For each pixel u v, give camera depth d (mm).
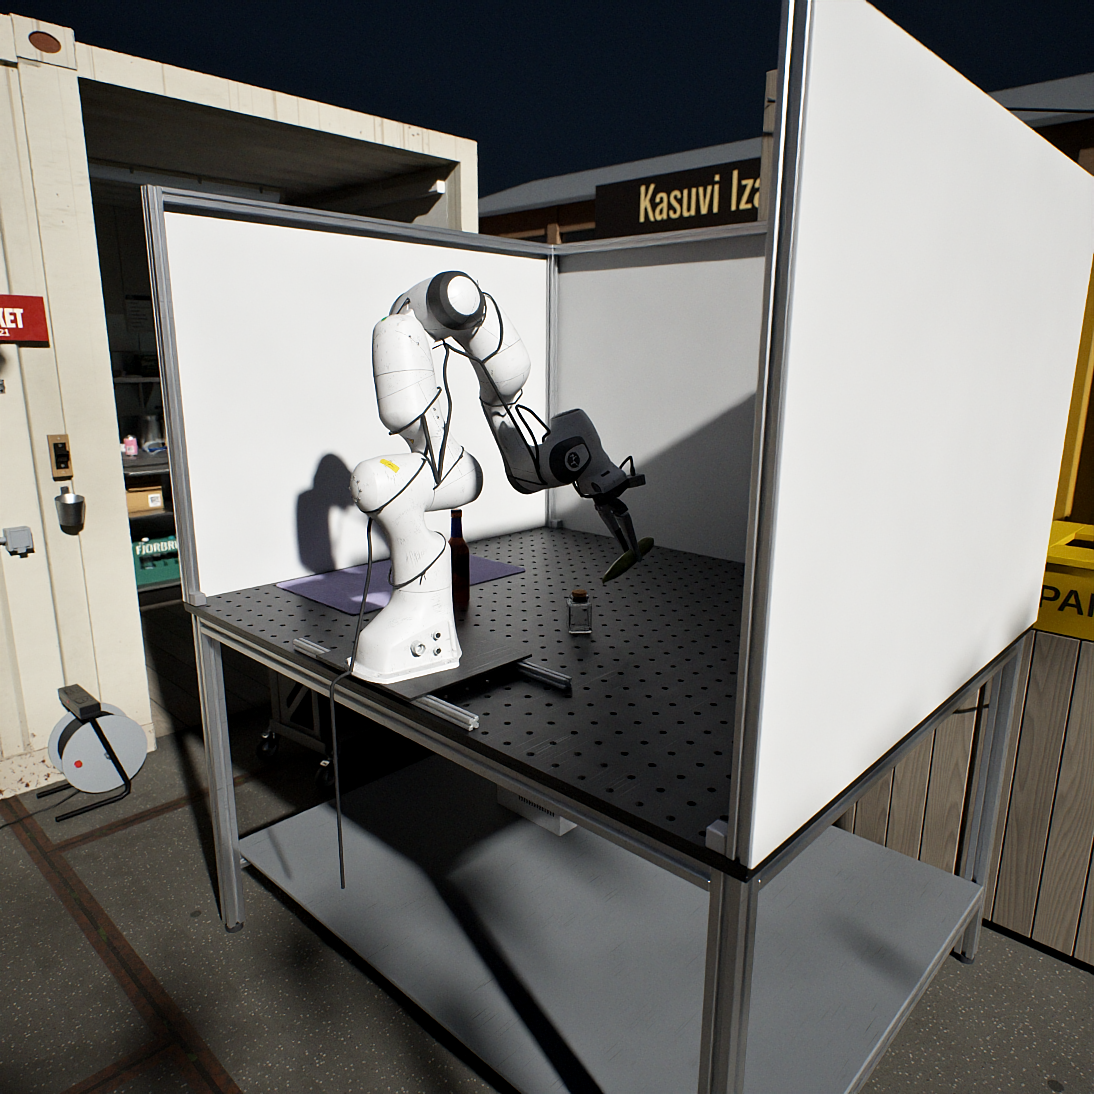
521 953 1781
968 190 1114
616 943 1814
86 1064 1772
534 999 1654
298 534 2179
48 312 2690
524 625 1827
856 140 853
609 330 2587
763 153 2700
